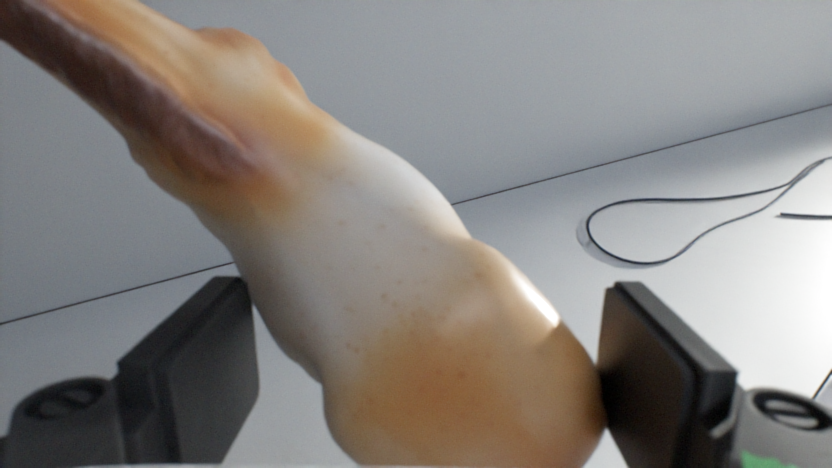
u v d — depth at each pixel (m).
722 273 0.571
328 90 0.489
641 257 0.588
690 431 0.080
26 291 0.501
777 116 0.814
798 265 0.581
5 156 0.416
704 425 0.076
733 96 0.737
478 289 0.092
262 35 0.434
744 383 0.471
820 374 0.478
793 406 0.073
